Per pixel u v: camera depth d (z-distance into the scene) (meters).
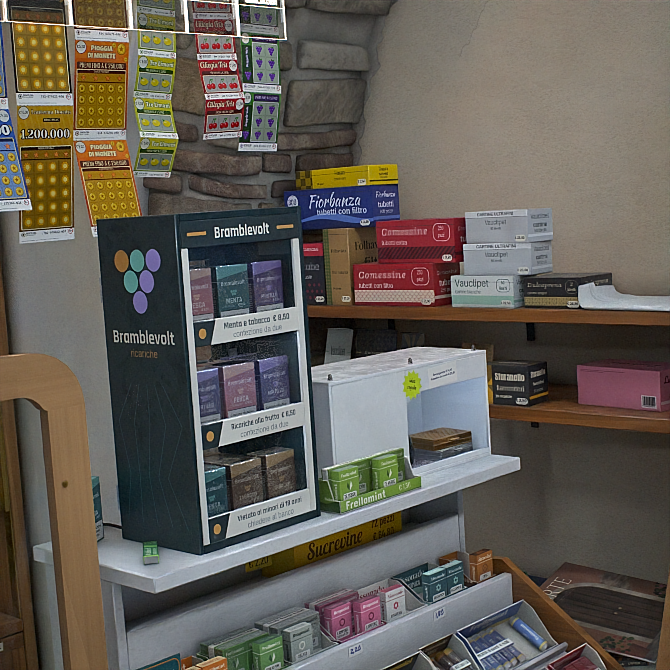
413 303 2.560
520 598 2.138
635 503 2.563
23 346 3.078
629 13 2.441
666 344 2.473
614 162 2.504
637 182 2.474
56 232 1.865
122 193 1.932
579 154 2.558
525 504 2.756
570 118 2.562
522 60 2.625
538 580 2.691
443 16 2.752
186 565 1.644
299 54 2.740
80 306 2.892
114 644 1.678
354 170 2.651
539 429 2.707
